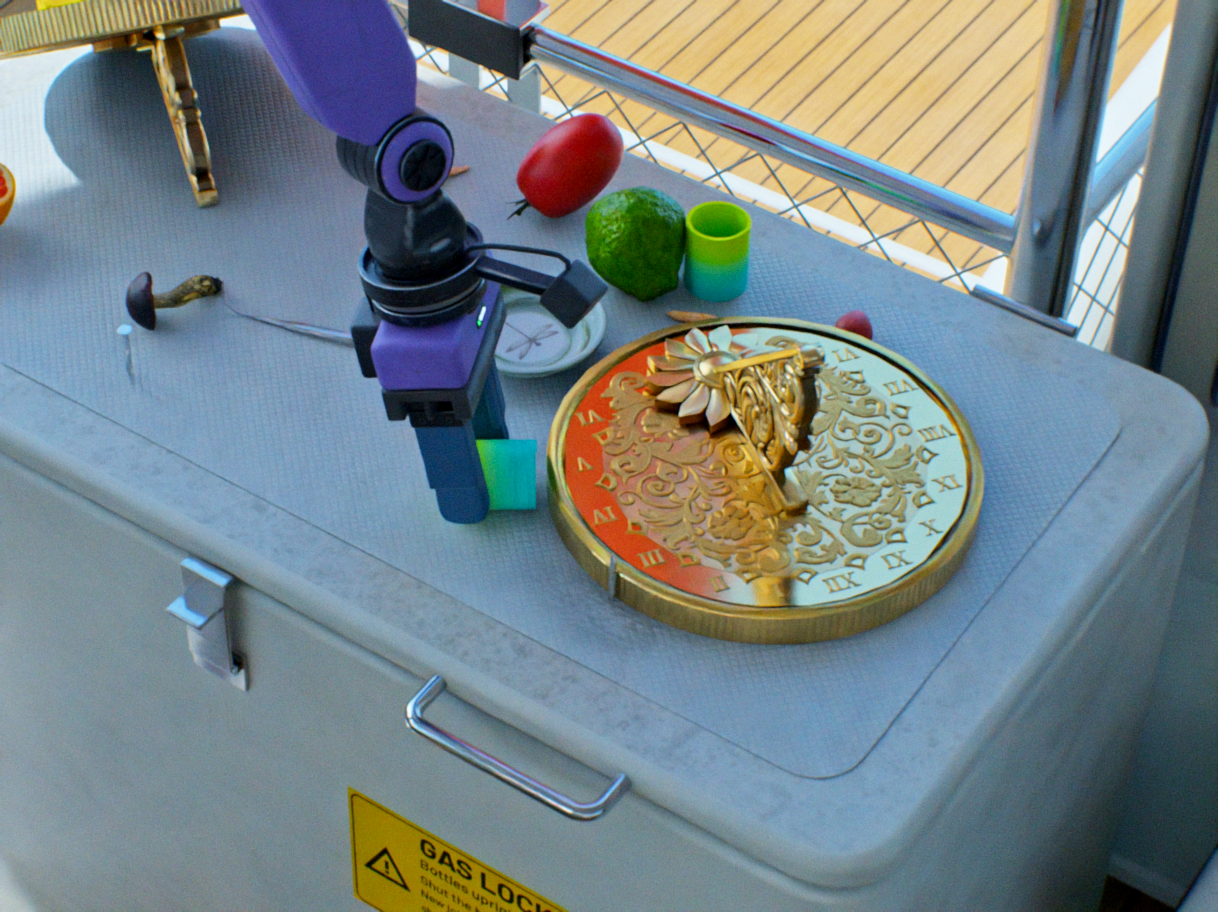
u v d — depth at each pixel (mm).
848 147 4088
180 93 1747
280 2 1319
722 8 4359
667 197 1678
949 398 1595
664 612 1485
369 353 1487
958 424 1578
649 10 4354
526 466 1529
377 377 1497
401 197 1406
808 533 1512
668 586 1480
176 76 1758
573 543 1520
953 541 1507
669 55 4262
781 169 4047
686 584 1484
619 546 1505
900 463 1555
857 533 1514
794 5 4367
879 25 4326
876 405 1592
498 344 1648
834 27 4321
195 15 1663
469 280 1441
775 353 1482
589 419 1582
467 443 1485
